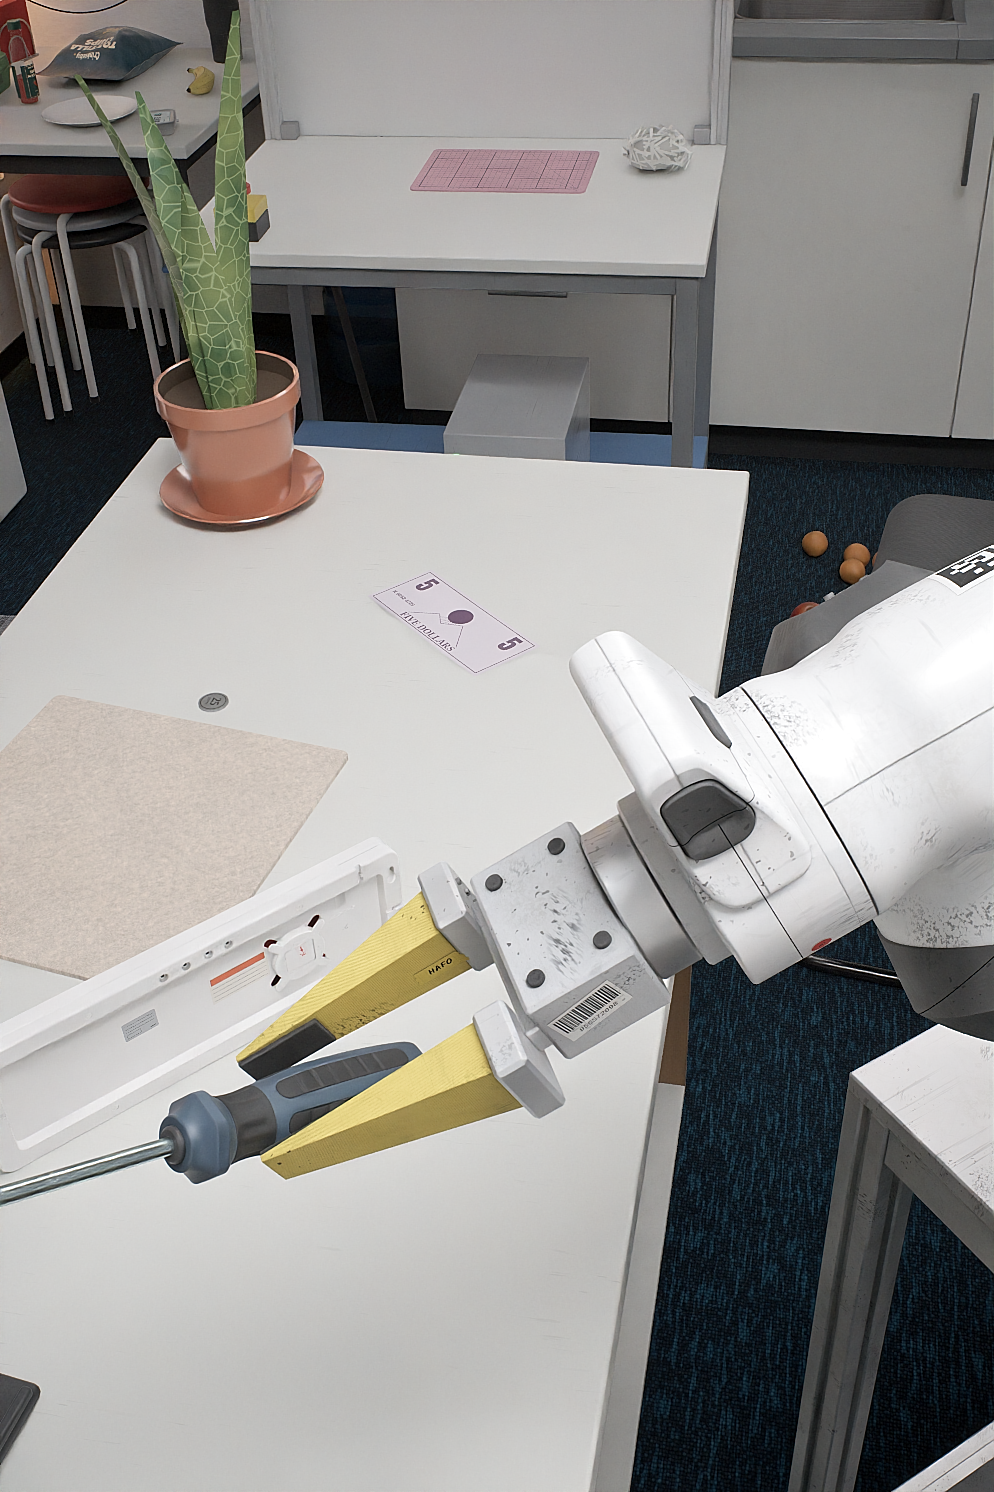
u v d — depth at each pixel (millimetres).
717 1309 1850
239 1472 739
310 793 1133
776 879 477
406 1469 737
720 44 2688
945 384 3270
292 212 2600
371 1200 858
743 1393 1765
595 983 497
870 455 3476
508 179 2678
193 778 1152
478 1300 806
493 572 1370
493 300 3358
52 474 3602
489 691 1230
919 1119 1013
